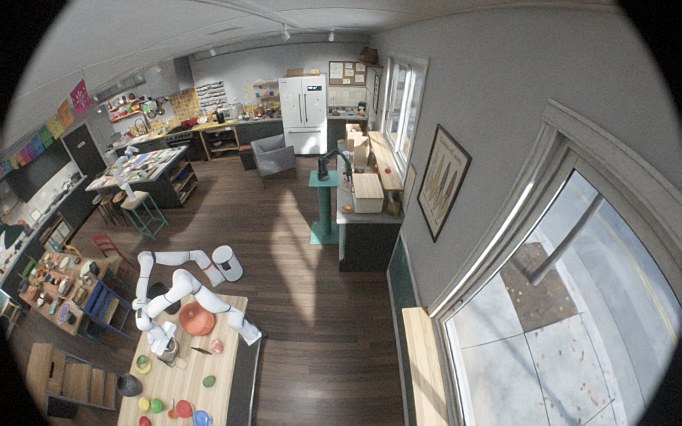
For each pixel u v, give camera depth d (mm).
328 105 4545
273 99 4369
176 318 1322
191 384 1011
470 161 904
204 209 3489
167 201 3373
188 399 936
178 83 3286
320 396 1683
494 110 685
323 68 3922
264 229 3176
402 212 2021
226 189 3902
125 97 3503
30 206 1770
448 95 1038
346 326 2202
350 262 2543
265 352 1958
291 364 1892
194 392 978
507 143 644
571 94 330
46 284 1283
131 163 3010
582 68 266
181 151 3249
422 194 1555
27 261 1514
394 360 1935
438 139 1233
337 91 4302
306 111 3947
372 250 2381
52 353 693
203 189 3922
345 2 859
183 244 2911
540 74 416
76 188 2845
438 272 1277
